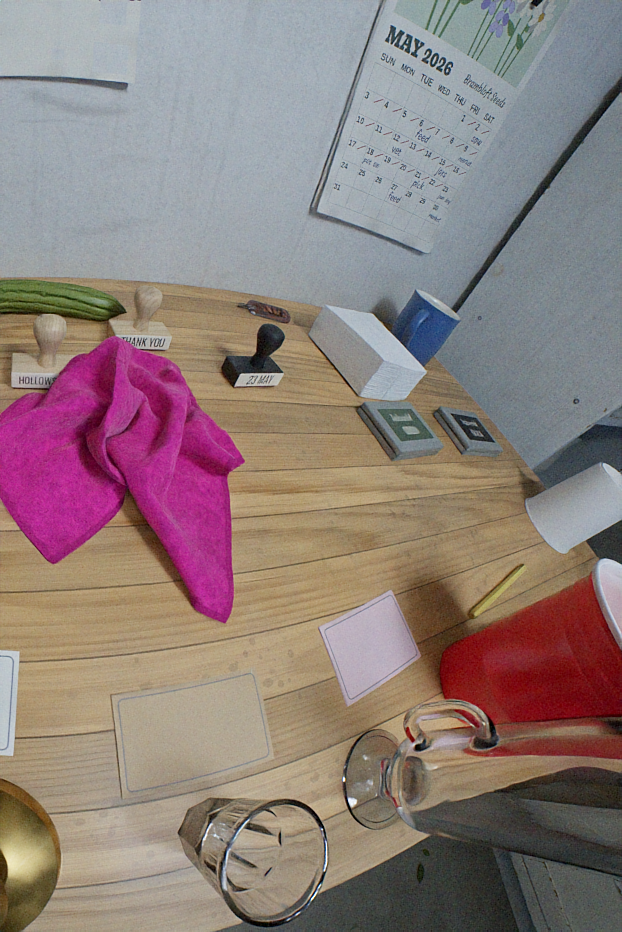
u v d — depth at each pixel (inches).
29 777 5.74
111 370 9.66
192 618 7.49
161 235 15.41
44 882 4.14
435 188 9.59
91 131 11.73
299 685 6.21
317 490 9.38
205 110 10.32
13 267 17.16
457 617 6.23
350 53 6.72
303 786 4.85
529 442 10.57
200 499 9.29
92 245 16.11
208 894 3.89
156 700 6.46
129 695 6.58
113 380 9.22
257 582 7.86
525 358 10.31
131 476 8.57
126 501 9.45
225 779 5.30
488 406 13.22
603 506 4.88
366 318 12.81
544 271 8.21
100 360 10.28
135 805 5.24
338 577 7.65
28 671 7.04
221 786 5.22
